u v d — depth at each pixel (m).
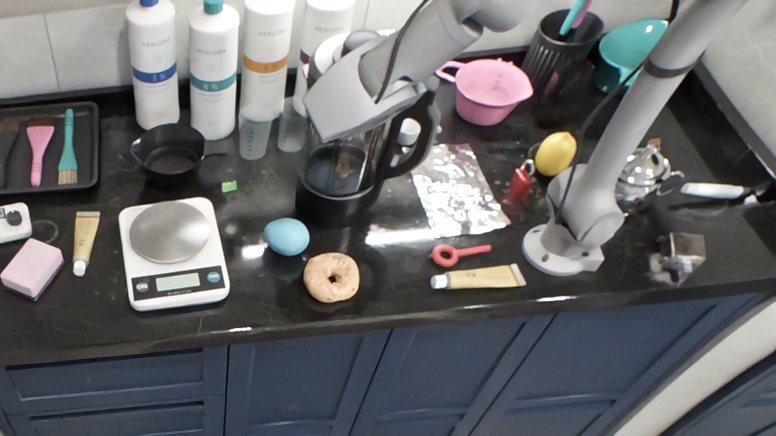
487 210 1.177
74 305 1.145
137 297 1.109
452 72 1.361
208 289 1.107
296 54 1.332
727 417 1.503
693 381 1.375
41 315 1.140
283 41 1.192
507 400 1.413
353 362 1.251
